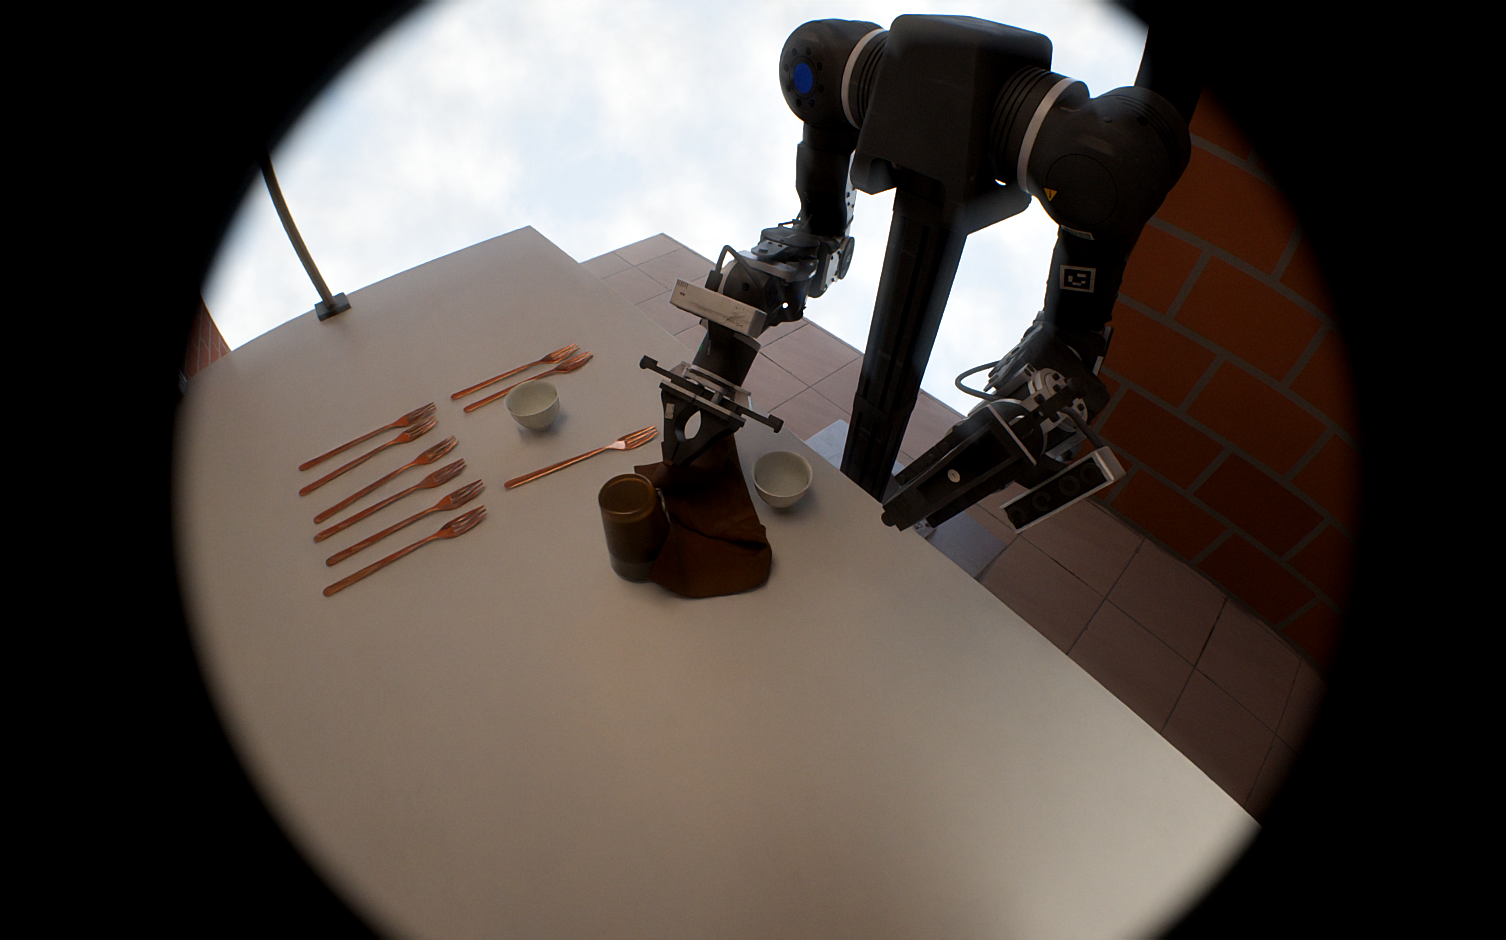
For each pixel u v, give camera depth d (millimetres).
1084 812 415
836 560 572
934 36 370
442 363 771
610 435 682
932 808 420
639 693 476
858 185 510
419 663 482
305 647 482
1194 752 1150
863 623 526
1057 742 454
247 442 660
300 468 628
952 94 388
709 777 433
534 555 565
